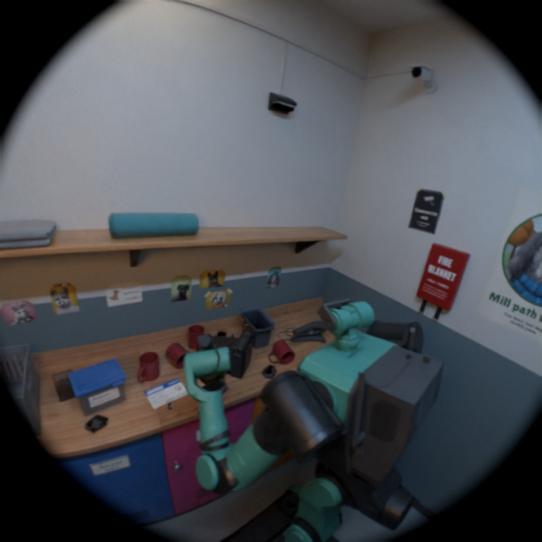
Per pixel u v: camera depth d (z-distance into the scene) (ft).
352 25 4.364
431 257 4.131
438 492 4.127
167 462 3.254
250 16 3.396
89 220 3.185
